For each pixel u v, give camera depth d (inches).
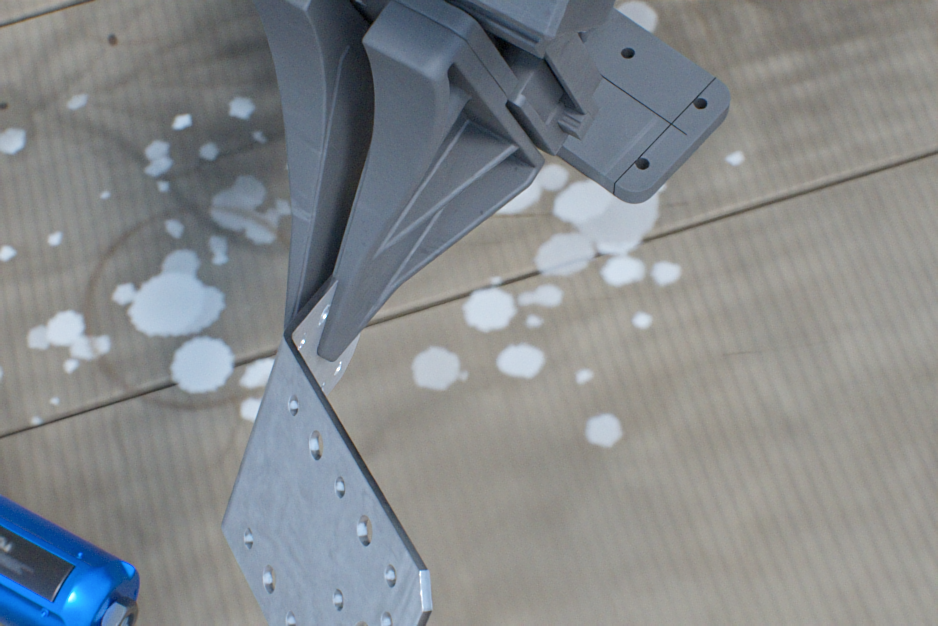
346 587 17.82
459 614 28.99
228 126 33.00
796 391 30.65
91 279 31.66
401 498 29.85
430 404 30.58
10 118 33.12
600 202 32.22
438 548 29.47
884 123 32.98
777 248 31.83
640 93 32.72
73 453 30.21
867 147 32.76
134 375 30.86
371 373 30.83
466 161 20.13
